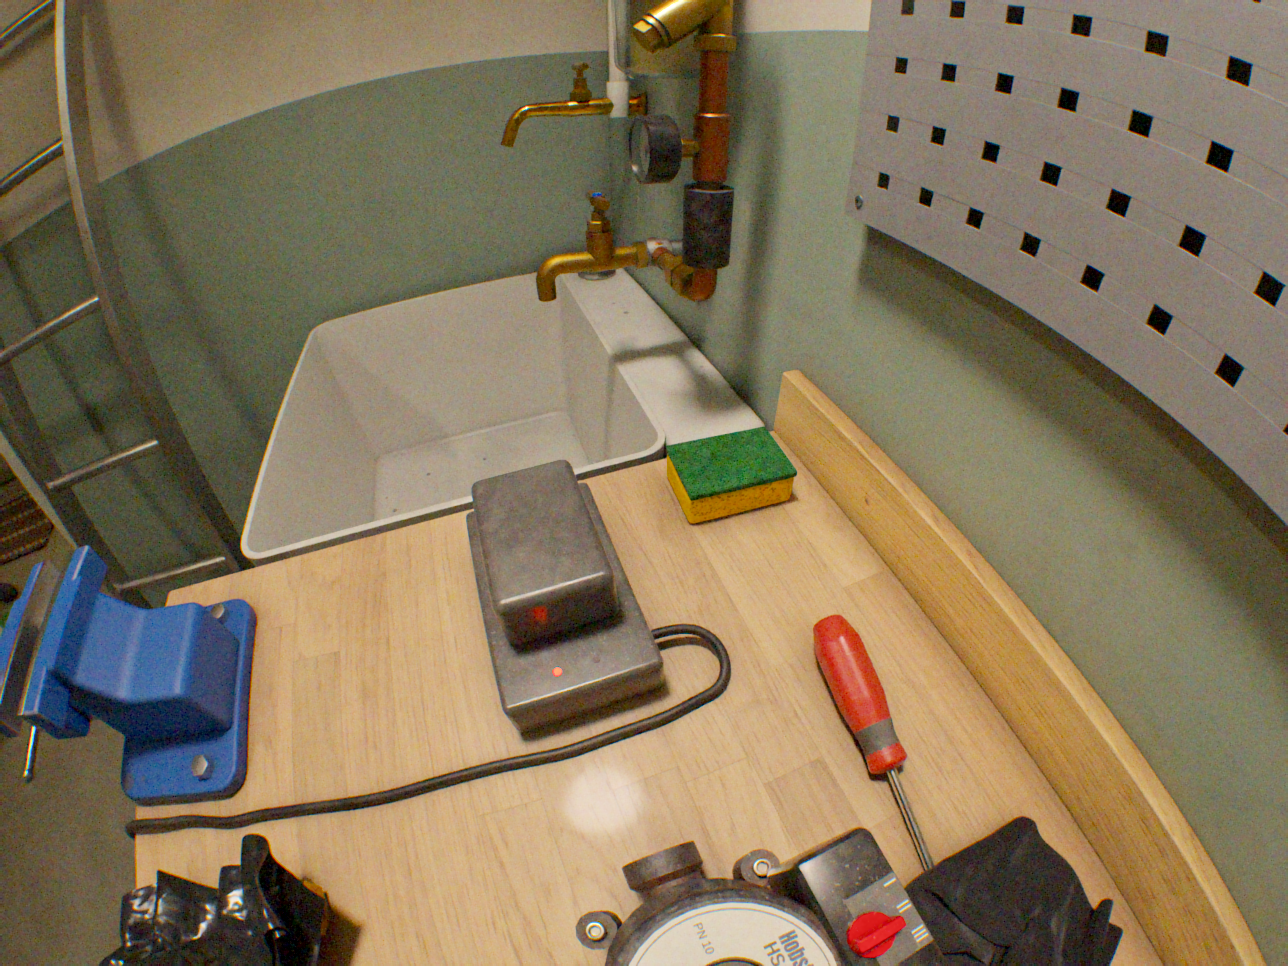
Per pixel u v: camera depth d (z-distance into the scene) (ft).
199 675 0.787
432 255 2.683
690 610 1.201
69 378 1.881
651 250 1.730
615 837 0.818
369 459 3.012
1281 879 0.283
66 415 1.980
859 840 0.465
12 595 3.463
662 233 2.292
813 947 0.383
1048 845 0.725
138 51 1.115
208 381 2.468
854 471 1.338
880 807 0.846
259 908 0.452
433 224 2.567
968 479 1.030
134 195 1.588
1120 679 0.709
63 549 4.322
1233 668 0.482
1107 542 0.721
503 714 0.993
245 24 1.374
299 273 2.384
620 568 1.124
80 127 1.038
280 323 2.504
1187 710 0.564
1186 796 0.539
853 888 0.425
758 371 1.816
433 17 1.808
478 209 2.619
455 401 3.199
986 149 0.731
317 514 2.020
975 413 0.968
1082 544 0.775
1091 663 0.776
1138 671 0.670
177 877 0.522
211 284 2.146
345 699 0.978
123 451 1.918
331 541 1.413
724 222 1.306
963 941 0.588
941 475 1.108
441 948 0.624
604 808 0.860
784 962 0.373
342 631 1.107
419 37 1.853
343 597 1.180
